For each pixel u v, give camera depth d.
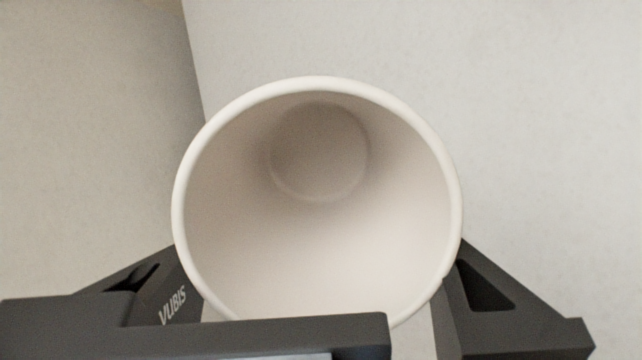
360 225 0.179
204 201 0.133
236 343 0.088
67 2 0.840
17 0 0.769
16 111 0.691
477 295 0.130
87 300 0.098
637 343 0.383
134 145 0.816
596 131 0.410
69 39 0.810
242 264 0.146
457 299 0.118
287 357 0.087
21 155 0.670
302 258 0.167
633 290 0.387
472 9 0.495
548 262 0.433
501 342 0.109
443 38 0.518
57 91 0.753
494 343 0.109
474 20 0.493
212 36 0.835
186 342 0.089
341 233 0.181
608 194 0.402
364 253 0.162
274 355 0.087
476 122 0.487
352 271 0.157
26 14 0.770
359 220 0.182
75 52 0.808
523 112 0.454
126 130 0.817
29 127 0.695
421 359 0.519
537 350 0.106
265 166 0.201
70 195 0.697
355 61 0.603
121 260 0.712
